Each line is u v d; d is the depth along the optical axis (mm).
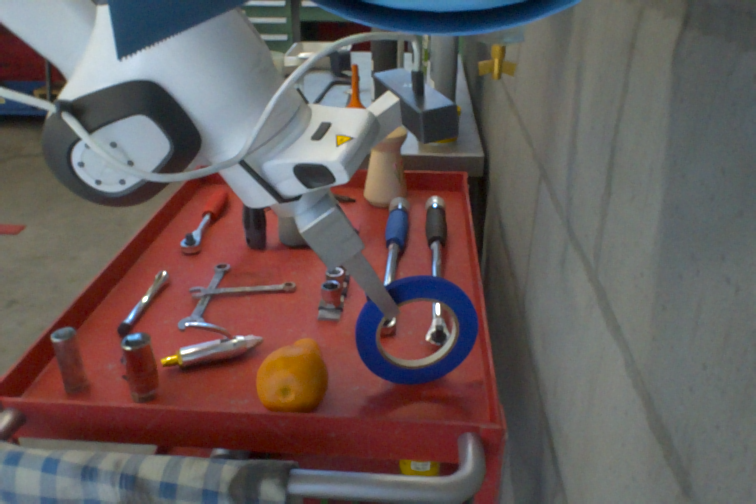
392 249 896
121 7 161
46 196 3275
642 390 374
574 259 542
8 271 2575
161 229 993
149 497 517
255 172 473
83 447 1715
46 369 690
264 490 508
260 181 478
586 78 514
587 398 482
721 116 279
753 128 253
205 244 957
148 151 450
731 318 265
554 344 601
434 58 1319
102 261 2651
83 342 735
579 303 514
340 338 742
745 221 256
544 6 160
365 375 682
